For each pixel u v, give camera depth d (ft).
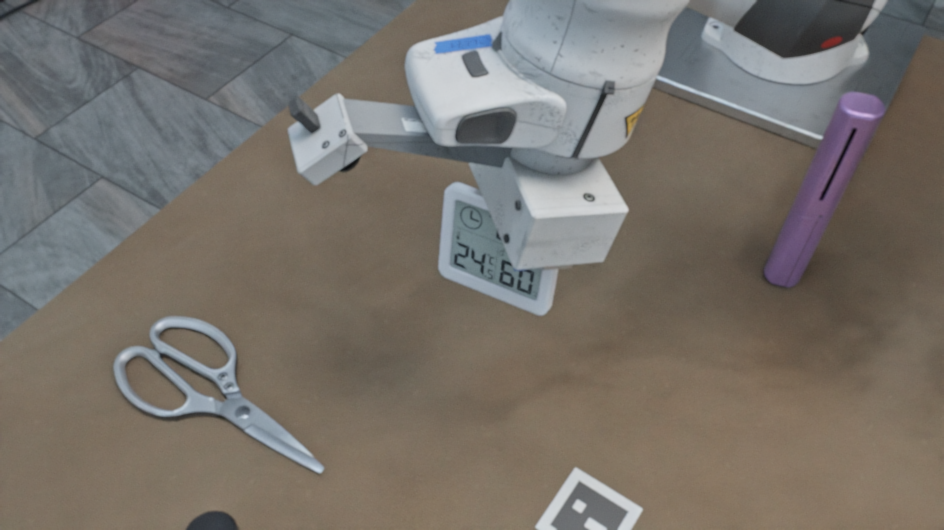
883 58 3.123
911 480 2.086
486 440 2.154
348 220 2.653
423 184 2.760
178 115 6.905
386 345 2.344
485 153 1.520
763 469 2.104
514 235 1.539
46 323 2.388
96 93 7.087
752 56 3.031
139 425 2.178
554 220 1.474
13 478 2.080
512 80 1.372
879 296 2.463
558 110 1.362
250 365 2.299
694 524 2.011
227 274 2.508
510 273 1.824
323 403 2.222
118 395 2.236
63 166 6.505
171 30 7.681
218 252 2.564
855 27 1.386
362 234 2.615
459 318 2.405
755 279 2.503
